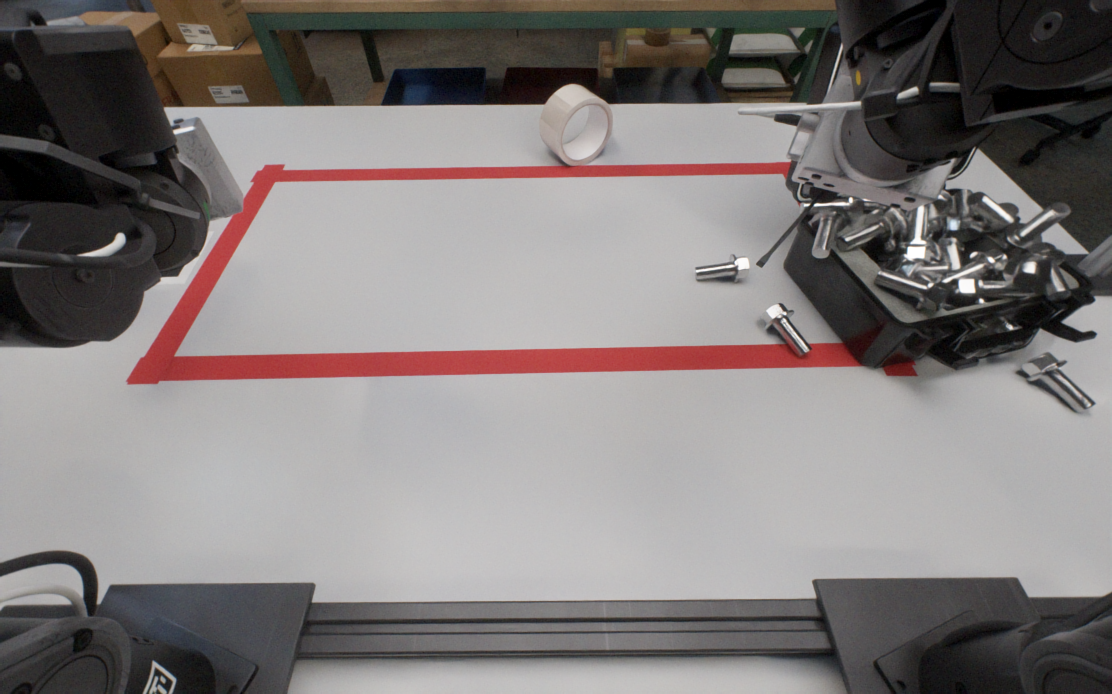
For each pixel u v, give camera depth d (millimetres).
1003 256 449
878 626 306
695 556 367
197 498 397
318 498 396
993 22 172
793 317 517
